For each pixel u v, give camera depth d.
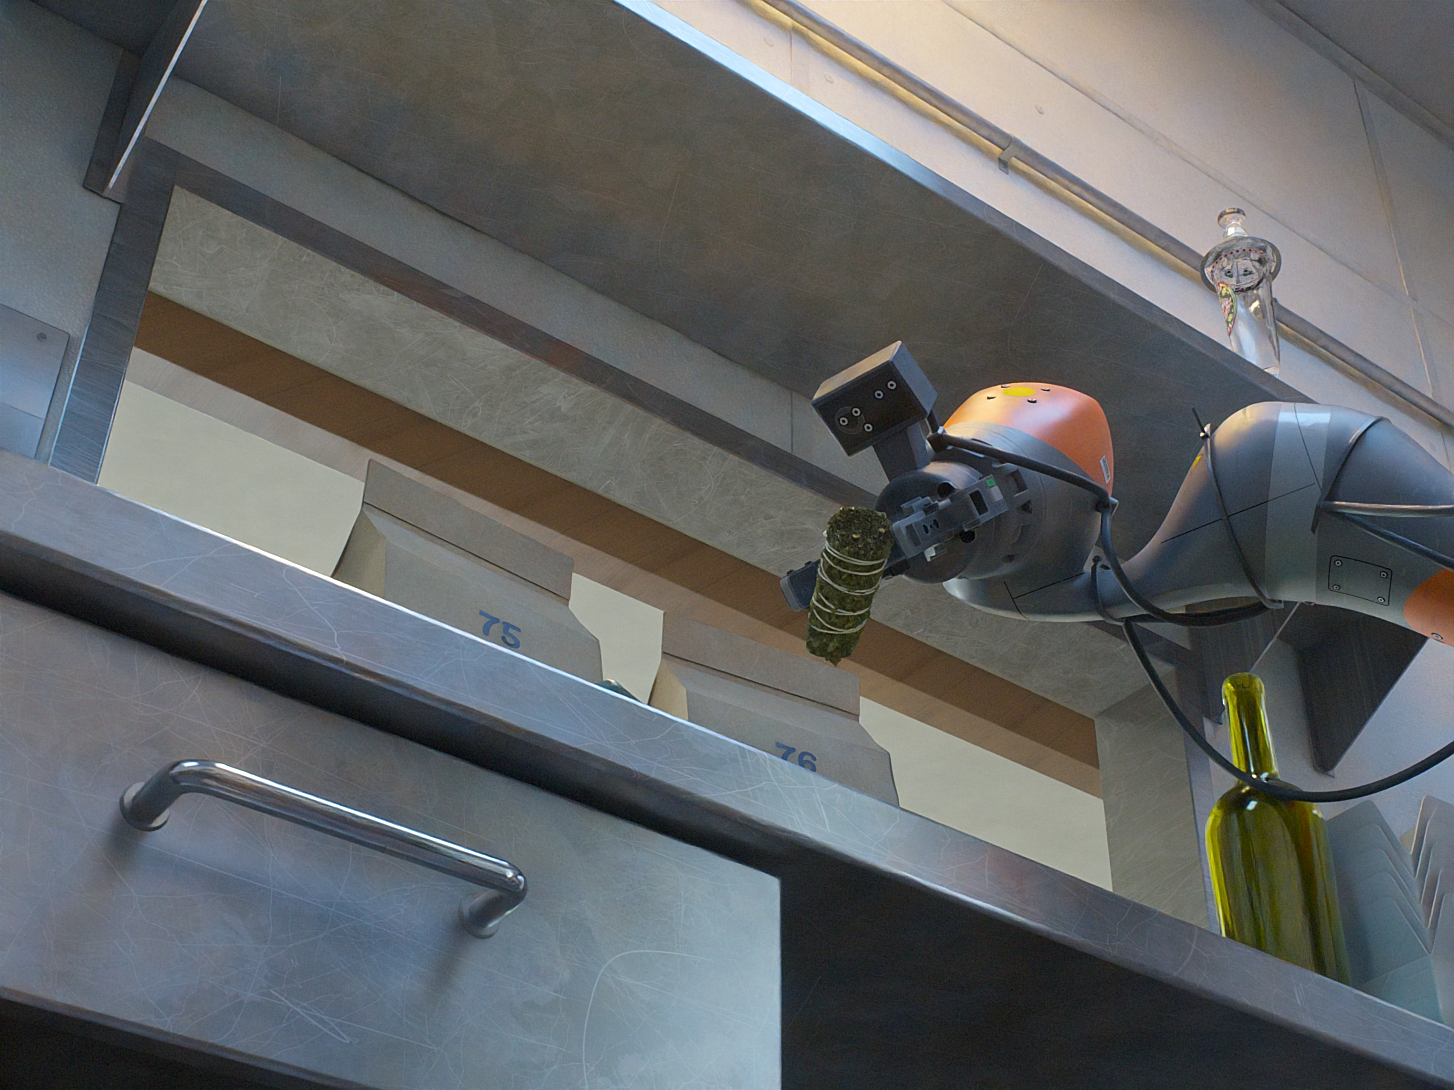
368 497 1.569
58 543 0.742
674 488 2.027
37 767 0.719
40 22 1.707
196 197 1.719
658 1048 0.826
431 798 0.817
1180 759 2.213
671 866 0.878
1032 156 2.606
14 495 0.740
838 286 1.971
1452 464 2.984
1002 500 1.262
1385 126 3.482
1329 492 1.330
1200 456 1.394
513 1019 0.790
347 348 1.867
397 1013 0.760
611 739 0.862
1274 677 2.403
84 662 0.750
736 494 2.034
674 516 2.064
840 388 1.320
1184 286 2.743
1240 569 1.368
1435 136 3.603
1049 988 1.021
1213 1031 1.061
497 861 0.772
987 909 0.957
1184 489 1.399
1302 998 1.073
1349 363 2.909
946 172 2.503
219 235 1.754
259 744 0.780
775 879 0.912
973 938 0.977
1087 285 1.967
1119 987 1.019
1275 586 1.373
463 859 0.763
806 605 1.238
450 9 1.711
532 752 0.844
